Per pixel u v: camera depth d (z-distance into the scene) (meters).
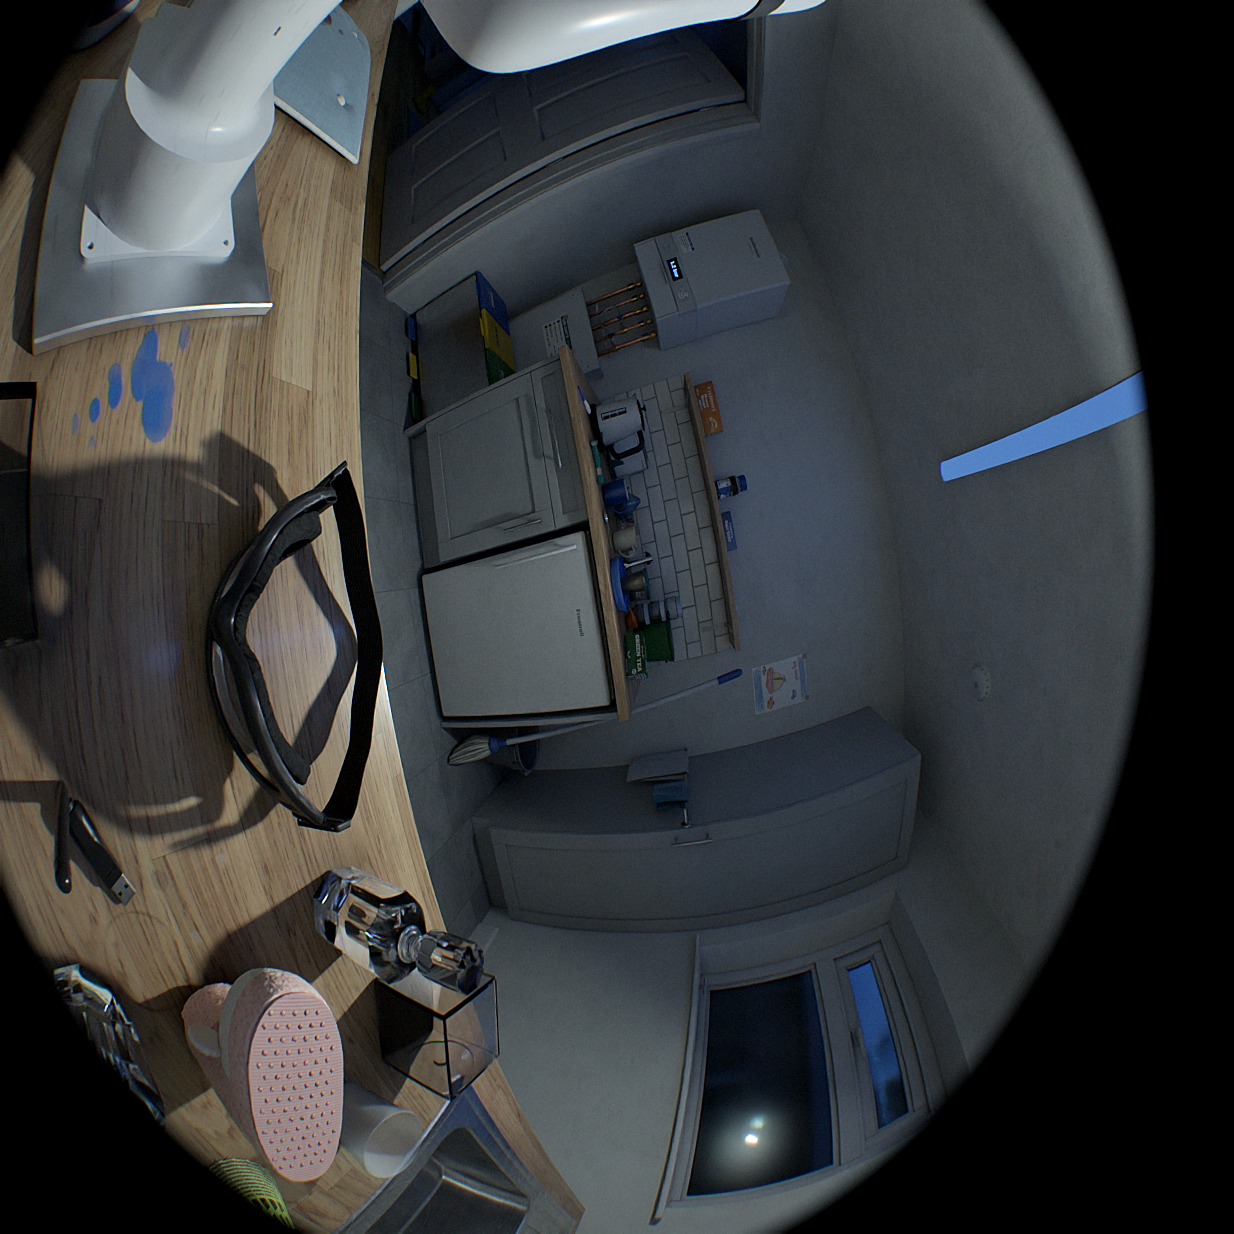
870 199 0.829
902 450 1.135
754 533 1.626
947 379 0.726
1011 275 0.279
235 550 0.186
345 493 0.248
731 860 1.099
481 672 1.484
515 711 1.420
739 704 1.614
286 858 0.163
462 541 1.561
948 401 0.747
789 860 1.003
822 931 0.818
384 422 1.598
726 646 1.652
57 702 0.054
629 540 1.463
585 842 1.324
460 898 1.370
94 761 0.067
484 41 0.096
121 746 0.087
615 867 1.277
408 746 1.367
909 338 0.900
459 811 1.550
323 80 0.223
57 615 0.064
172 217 0.104
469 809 1.621
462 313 1.748
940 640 0.932
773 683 1.549
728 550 1.543
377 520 1.468
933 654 0.984
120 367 0.107
